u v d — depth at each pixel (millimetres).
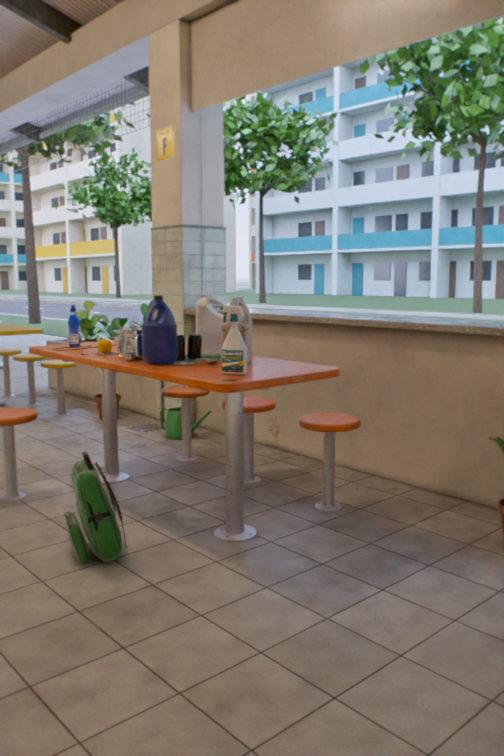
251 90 4177
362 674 1847
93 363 3045
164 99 4729
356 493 3428
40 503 3277
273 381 2468
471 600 2272
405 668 1874
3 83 6880
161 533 2893
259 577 2463
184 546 2752
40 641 2016
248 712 1684
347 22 3551
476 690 1765
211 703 1721
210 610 2216
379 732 1603
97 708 1697
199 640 2029
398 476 3610
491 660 1906
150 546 2752
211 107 4782
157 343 2808
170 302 4919
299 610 2214
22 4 5355
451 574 2476
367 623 2126
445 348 3304
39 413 5486
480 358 3163
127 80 6187
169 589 2367
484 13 2961
